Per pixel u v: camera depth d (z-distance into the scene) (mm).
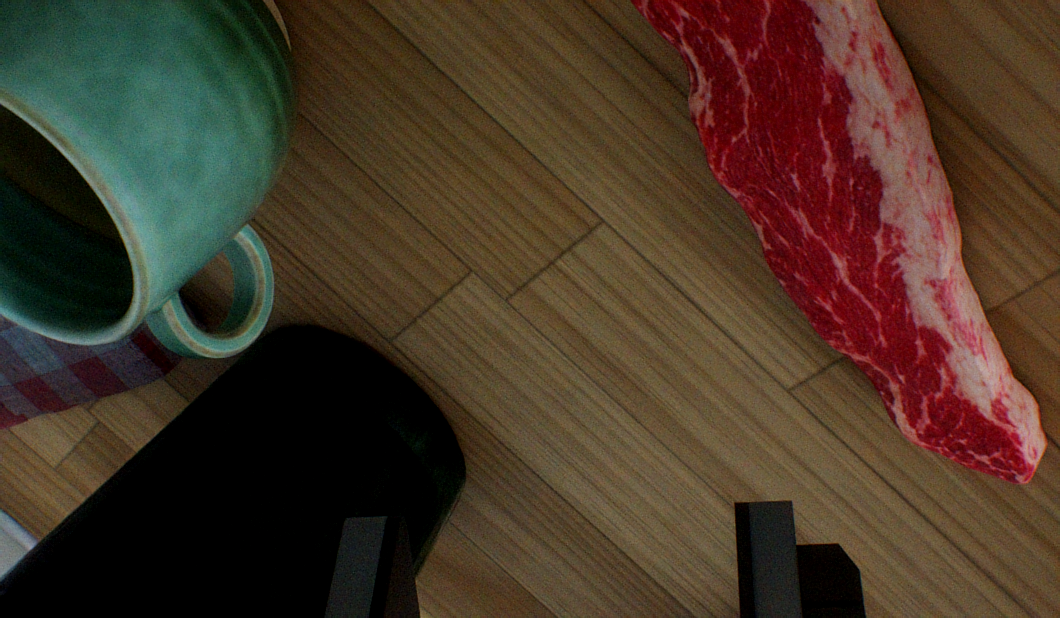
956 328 378
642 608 509
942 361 386
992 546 429
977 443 396
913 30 351
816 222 377
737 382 435
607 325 444
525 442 488
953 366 386
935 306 378
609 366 453
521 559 522
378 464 476
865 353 395
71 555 445
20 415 569
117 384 522
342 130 445
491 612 546
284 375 484
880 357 393
